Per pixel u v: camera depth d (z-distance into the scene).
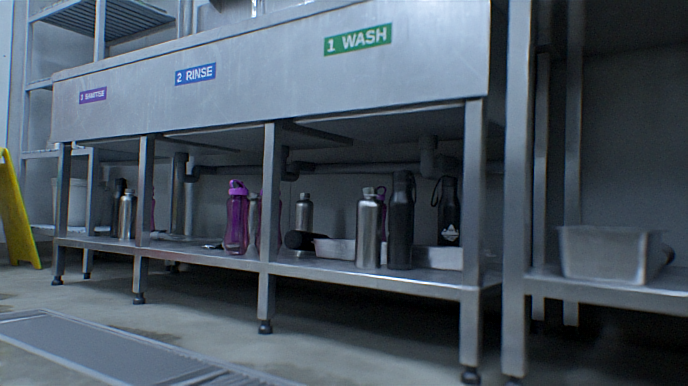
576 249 0.934
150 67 1.687
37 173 2.874
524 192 0.958
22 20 2.816
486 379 1.046
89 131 1.904
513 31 0.987
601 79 1.514
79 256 3.054
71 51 3.029
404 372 1.070
